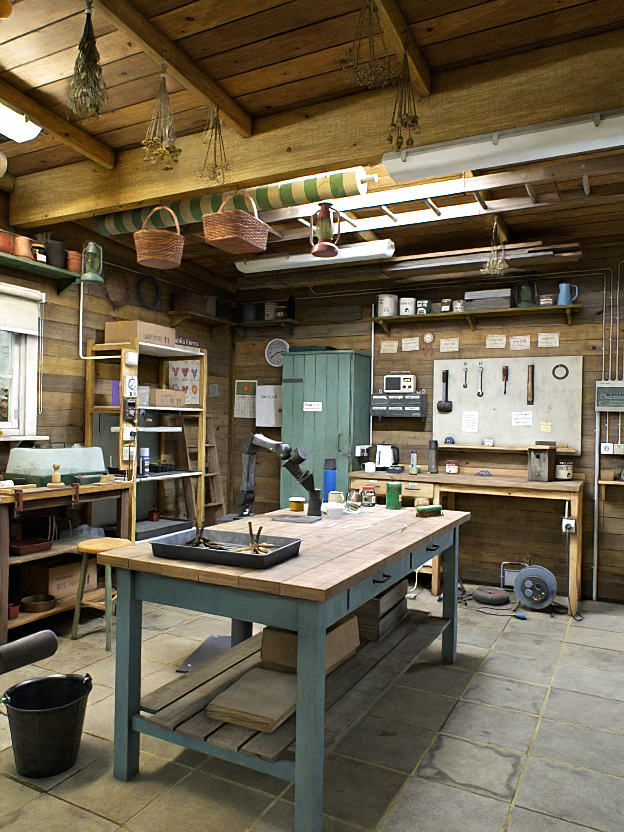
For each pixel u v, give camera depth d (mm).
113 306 4624
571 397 4591
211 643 3492
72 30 2453
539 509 4711
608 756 2398
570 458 4614
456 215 3625
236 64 2617
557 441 4633
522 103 2441
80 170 3563
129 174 3390
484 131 2509
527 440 4732
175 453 5298
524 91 2438
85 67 2065
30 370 3986
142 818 1976
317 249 2837
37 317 3972
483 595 4393
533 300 4742
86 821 1956
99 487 3759
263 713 2096
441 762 2335
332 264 4850
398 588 3181
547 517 4686
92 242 3553
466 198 3818
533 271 4744
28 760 2172
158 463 4915
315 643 1832
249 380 5922
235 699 2188
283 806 2051
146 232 3227
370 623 2934
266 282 5148
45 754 2174
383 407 5140
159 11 2322
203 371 4870
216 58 2584
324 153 2841
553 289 4677
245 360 5949
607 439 4486
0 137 3344
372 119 2734
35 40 2524
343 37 2416
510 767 2309
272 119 2971
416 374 5166
